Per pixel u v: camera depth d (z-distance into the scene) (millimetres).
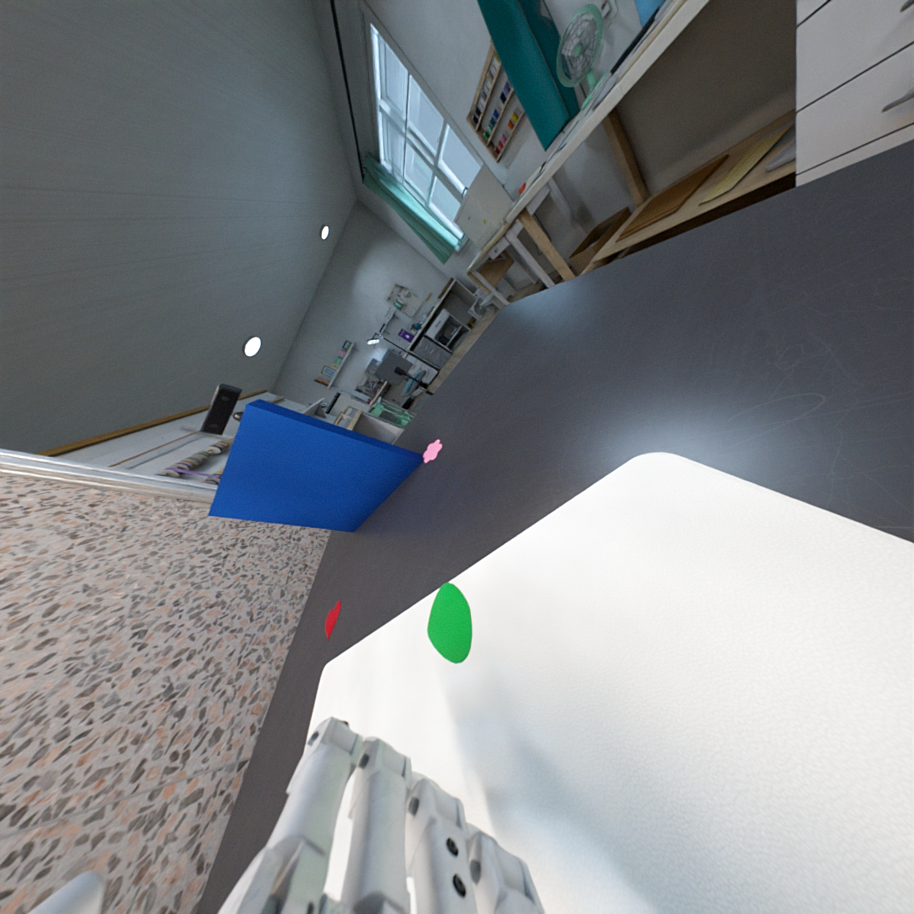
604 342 163
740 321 102
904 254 75
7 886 176
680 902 50
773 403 81
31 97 790
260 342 2987
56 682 254
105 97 919
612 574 90
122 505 429
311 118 1775
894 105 470
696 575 73
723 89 899
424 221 2530
